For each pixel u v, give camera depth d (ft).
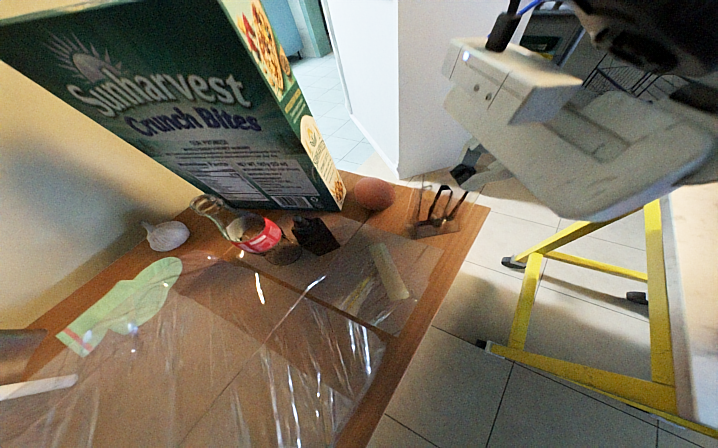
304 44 6.954
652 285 0.895
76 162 1.083
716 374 0.652
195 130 0.773
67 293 1.296
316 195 1.107
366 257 1.087
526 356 1.454
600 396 1.939
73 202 1.140
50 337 1.033
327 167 1.023
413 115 2.589
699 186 1.011
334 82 6.010
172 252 1.236
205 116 0.709
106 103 0.703
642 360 2.045
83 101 0.705
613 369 2.032
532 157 0.542
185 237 1.220
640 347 2.100
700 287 0.783
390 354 0.847
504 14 0.397
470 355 2.210
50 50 0.562
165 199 1.476
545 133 0.524
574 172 0.473
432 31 1.864
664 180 0.379
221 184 1.105
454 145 3.275
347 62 3.551
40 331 1.027
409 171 3.556
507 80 0.384
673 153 0.368
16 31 0.528
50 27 0.512
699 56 0.368
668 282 0.838
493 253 2.784
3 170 0.931
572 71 5.008
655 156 0.383
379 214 1.229
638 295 2.196
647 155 0.390
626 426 1.821
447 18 1.809
